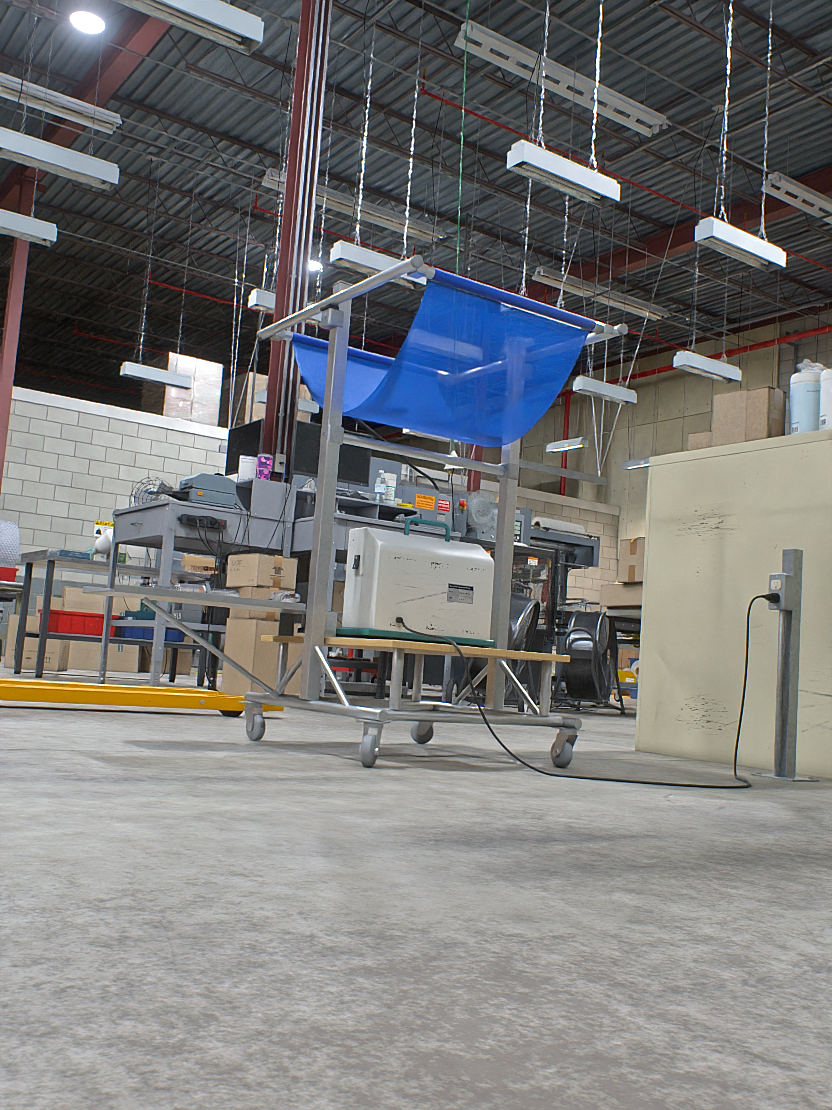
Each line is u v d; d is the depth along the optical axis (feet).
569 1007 2.597
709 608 11.981
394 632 9.353
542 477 70.961
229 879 3.784
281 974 2.696
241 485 20.780
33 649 27.792
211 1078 2.006
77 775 6.428
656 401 63.308
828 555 10.820
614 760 10.836
